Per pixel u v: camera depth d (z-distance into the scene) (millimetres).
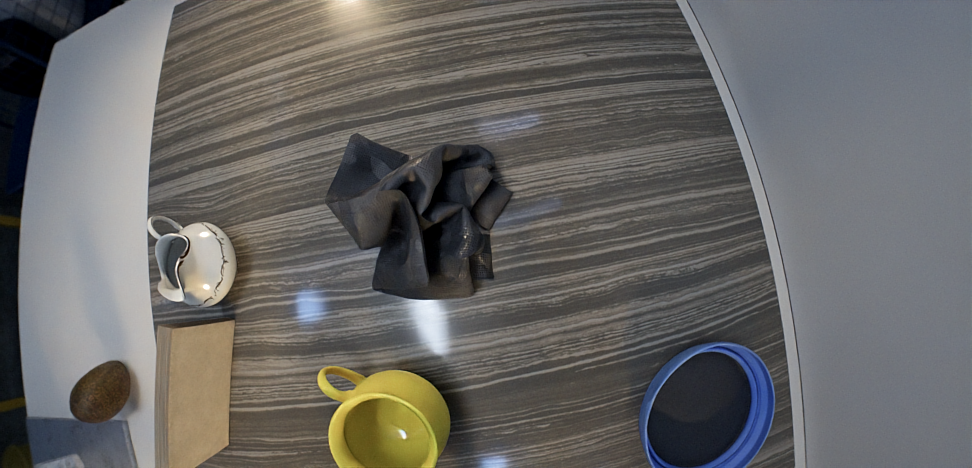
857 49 218
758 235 382
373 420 338
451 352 365
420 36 427
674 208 388
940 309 178
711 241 382
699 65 421
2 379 1014
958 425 156
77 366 353
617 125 405
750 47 354
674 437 340
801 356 350
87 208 395
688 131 404
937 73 157
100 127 419
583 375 359
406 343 366
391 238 377
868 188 241
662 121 406
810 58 273
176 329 269
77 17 1121
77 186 402
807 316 339
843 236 278
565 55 421
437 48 424
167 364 258
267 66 425
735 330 364
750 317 366
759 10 319
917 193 192
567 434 348
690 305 370
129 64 438
